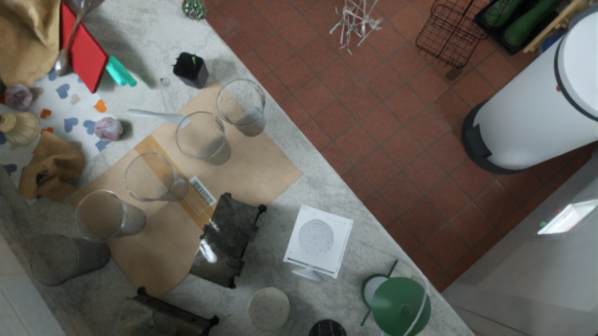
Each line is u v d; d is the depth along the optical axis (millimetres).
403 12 1906
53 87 899
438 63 1851
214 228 747
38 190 803
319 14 1918
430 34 1880
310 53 1881
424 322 574
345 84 1846
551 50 1206
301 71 1865
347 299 794
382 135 1794
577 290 932
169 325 720
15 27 891
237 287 805
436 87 1829
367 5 1919
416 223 1716
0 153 874
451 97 1818
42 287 759
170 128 869
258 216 818
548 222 1423
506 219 1707
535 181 1733
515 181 1736
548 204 1627
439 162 1763
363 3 1868
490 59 1847
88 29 926
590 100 1082
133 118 881
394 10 1910
